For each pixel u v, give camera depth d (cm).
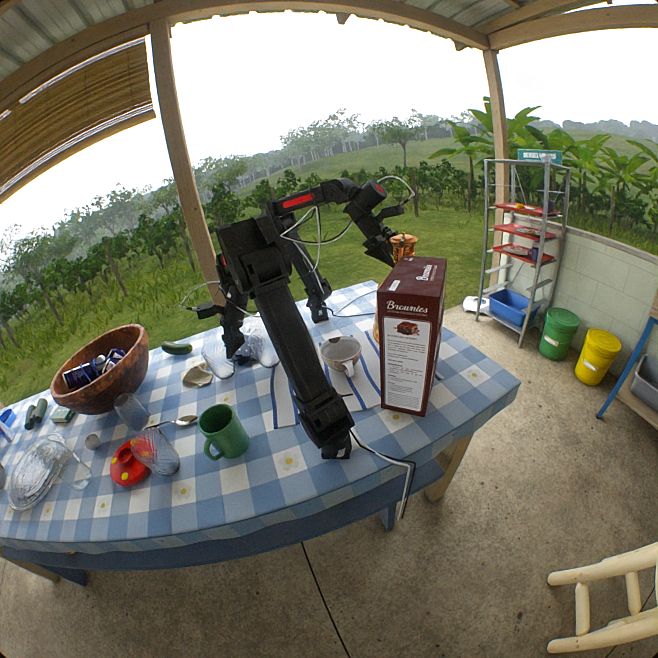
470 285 268.2
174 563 46.4
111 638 30.6
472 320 204.3
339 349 71.1
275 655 41.9
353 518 58.6
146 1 40.6
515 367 148.1
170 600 56.9
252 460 47.1
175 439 53.0
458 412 49.2
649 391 65.9
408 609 54.4
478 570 60.2
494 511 79.2
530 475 86.7
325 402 41.7
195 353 85.8
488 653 29.7
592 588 31.0
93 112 62.0
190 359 82.9
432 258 50.0
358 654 41.5
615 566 21.8
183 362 81.9
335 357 70.5
